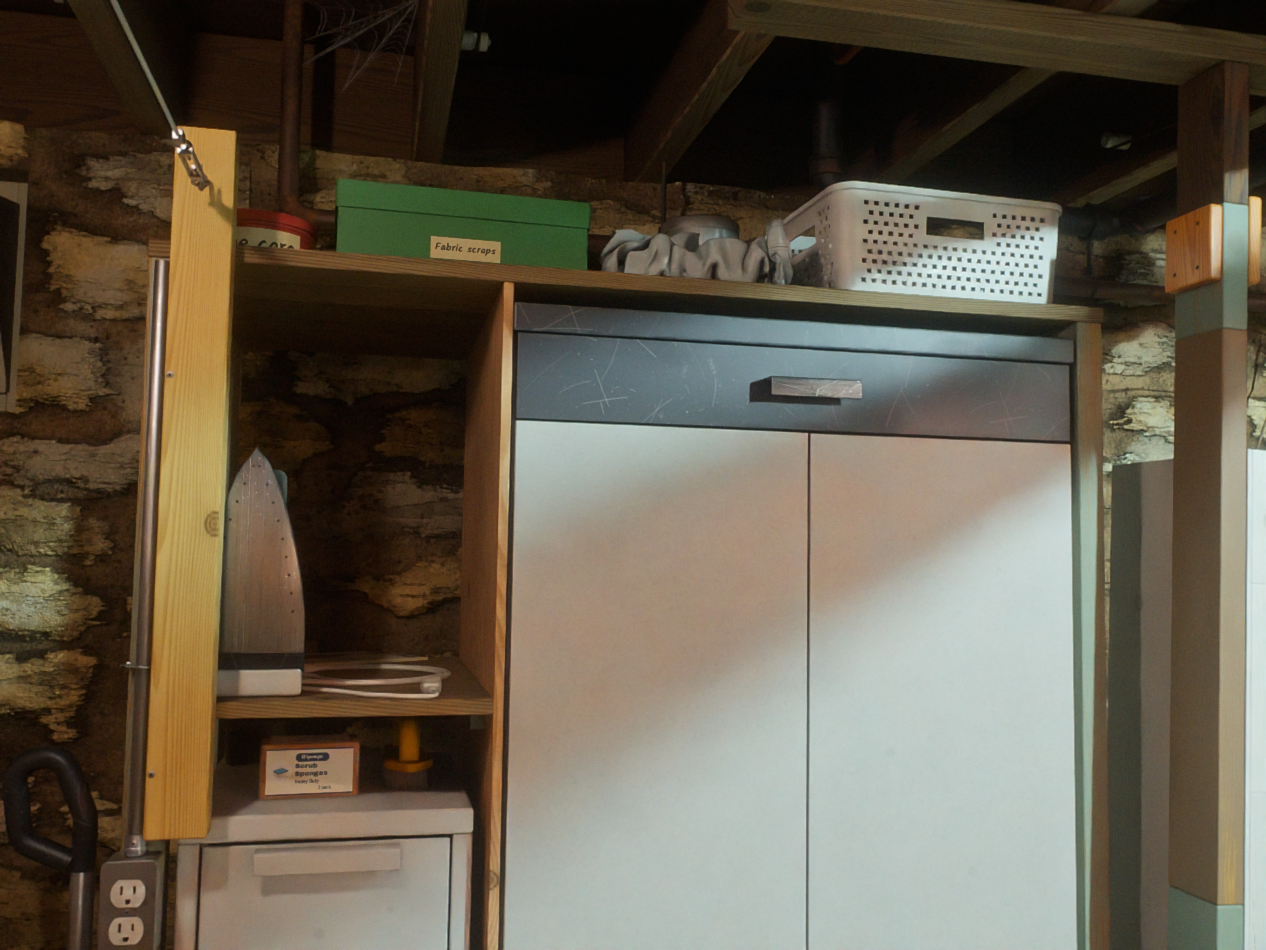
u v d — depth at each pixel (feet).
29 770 4.943
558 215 4.926
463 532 6.116
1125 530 5.397
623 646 4.513
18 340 6.297
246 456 6.219
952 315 4.993
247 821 4.212
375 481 6.337
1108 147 6.637
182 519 4.048
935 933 4.726
